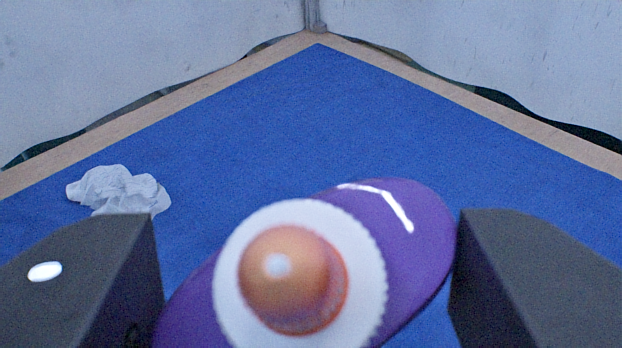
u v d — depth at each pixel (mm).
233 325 75
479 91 989
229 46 898
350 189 99
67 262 83
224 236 603
